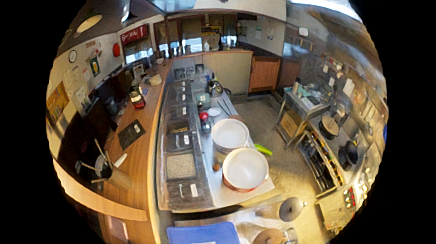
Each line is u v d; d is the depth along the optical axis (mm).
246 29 2973
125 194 254
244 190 386
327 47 856
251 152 521
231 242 200
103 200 86
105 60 1868
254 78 2219
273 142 1631
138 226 163
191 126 672
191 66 1588
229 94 1986
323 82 1175
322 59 957
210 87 1103
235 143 652
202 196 372
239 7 1227
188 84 1038
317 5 300
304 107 1026
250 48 3158
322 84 1206
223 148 582
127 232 114
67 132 516
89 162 996
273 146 1577
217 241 207
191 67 1559
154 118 588
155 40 2926
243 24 3017
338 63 693
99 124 1487
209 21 2978
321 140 866
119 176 246
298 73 1697
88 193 53
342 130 839
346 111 668
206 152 706
